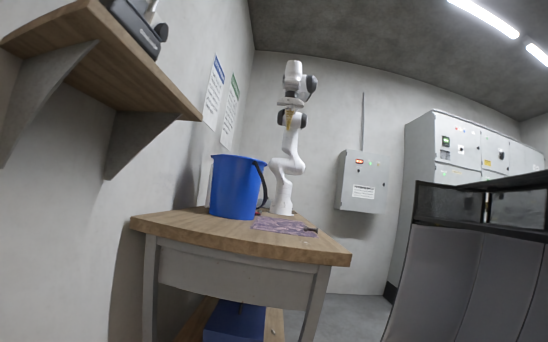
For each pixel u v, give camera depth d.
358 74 2.427
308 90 1.135
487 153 1.602
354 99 2.412
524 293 0.439
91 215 0.488
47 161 0.341
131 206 0.671
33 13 0.218
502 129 2.117
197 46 0.964
